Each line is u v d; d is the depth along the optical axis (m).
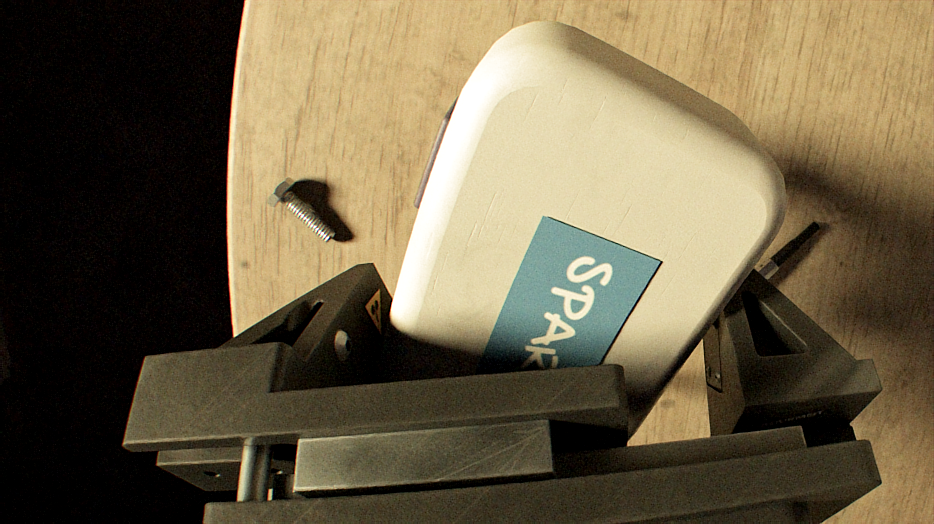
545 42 0.075
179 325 0.757
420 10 0.156
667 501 0.072
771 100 0.221
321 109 0.154
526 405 0.074
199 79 0.633
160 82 0.596
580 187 0.088
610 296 0.104
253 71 0.137
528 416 0.074
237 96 0.137
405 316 0.094
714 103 0.111
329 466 0.064
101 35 0.501
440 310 0.095
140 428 0.054
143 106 0.594
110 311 0.672
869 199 0.257
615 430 0.086
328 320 0.086
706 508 0.073
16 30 0.402
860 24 0.222
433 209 0.083
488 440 0.073
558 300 0.101
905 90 0.243
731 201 0.098
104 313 0.666
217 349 0.064
